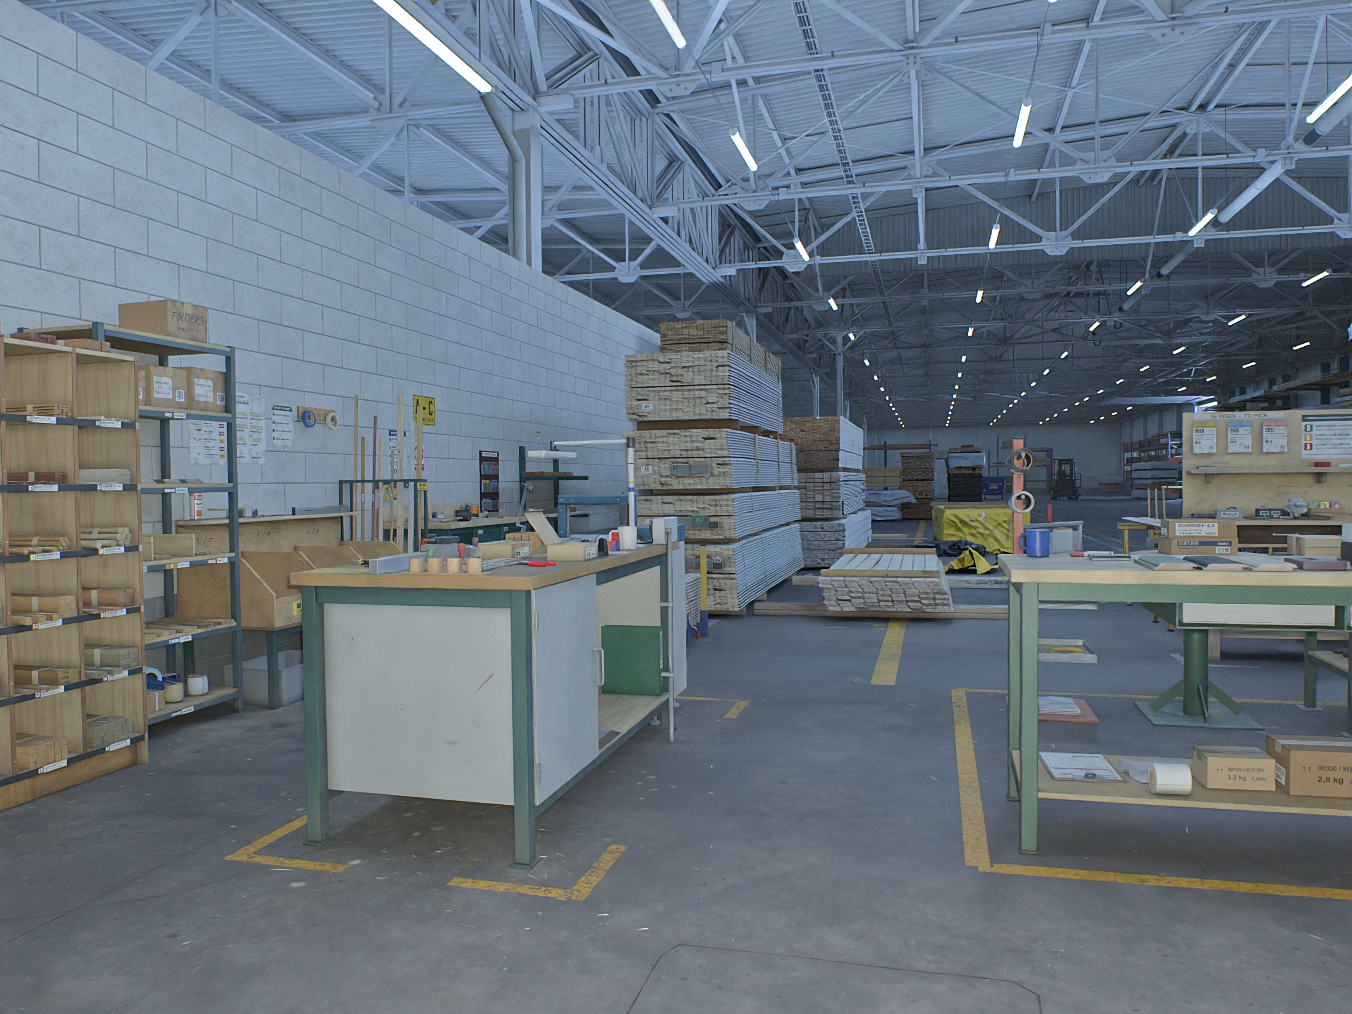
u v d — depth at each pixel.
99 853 3.126
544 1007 2.191
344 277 6.828
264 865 3.028
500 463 9.298
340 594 3.155
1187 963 2.339
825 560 12.694
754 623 8.118
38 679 3.770
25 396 3.873
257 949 2.472
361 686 3.202
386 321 7.357
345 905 2.735
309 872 2.972
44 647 3.885
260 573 5.720
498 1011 2.175
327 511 6.428
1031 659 3.035
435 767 3.139
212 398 4.960
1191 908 2.640
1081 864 2.963
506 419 9.444
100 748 3.924
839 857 3.054
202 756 4.263
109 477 4.052
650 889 2.831
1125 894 2.741
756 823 3.371
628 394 8.635
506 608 3.057
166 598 5.184
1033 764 3.042
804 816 3.435
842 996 2.223
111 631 4.185
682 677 5.110
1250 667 5.960
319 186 6.552
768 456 10.366
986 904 2.696
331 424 6.589
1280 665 6.006
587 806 3.569
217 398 4.998
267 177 6.025
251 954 2.445
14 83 4.324
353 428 6.935
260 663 5.600
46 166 4.492
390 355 7.412
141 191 5.050
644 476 8.518
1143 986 2.237
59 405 3.750
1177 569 2.899
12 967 2.370
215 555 4.923
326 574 3.133
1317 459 6.505
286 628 5.253
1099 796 2.999
